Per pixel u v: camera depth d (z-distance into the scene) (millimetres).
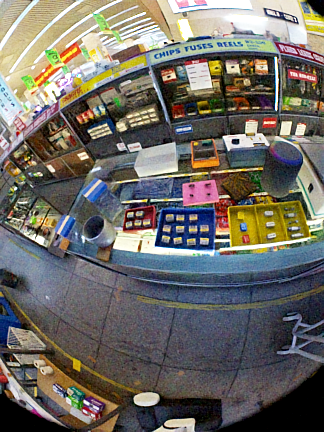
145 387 452
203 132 1496
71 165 2415
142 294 1078
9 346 527
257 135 420
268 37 577
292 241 213
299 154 211
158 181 460
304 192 248
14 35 1483
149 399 305
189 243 312
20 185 1200
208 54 844
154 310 955
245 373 305
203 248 309
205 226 322
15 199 1077
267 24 1299
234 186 353
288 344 294
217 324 716
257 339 487
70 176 2695
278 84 772
